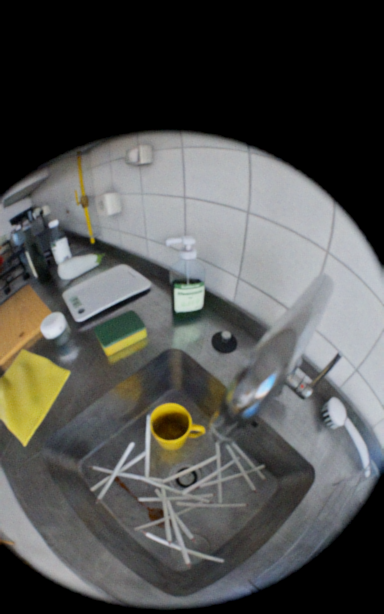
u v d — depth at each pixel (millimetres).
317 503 227
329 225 148
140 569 217
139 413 516
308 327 90
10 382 393
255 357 90
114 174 369
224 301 439
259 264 318
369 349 203
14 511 860
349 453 264
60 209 784
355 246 129
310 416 326
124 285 528
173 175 282
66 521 243
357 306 193
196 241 394
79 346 441
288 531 210
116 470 418
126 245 602
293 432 314
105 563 200
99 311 502
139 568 219
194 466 437
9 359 437
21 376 395
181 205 342
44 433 333
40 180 590
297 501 253
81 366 411
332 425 297
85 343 445
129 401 449
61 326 414
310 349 333
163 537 348
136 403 476
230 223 299
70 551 206
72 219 763
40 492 268
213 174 227
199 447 468
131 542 315
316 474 261
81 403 366
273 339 87
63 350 438
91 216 626
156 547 332
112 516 374
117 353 425
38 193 864
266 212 227
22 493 260
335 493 225
